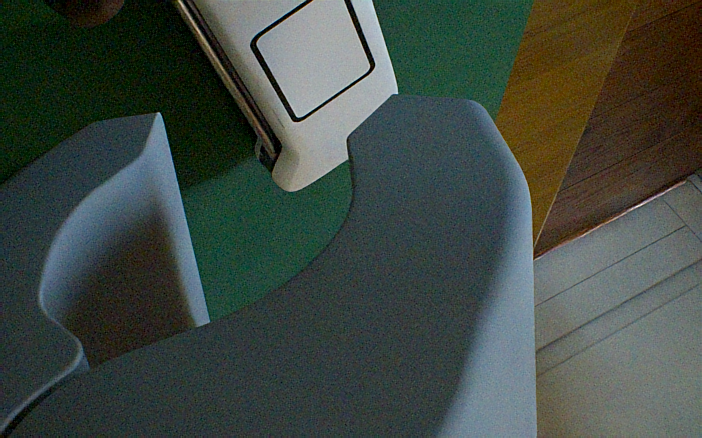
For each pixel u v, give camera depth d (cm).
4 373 13.4
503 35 38.6
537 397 258.2
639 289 277.3
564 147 48.5
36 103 28.4
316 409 12.4
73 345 13.7
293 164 33.7
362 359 13.0
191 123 32.6
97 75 28.9
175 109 31.7
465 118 18.7
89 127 20.1
